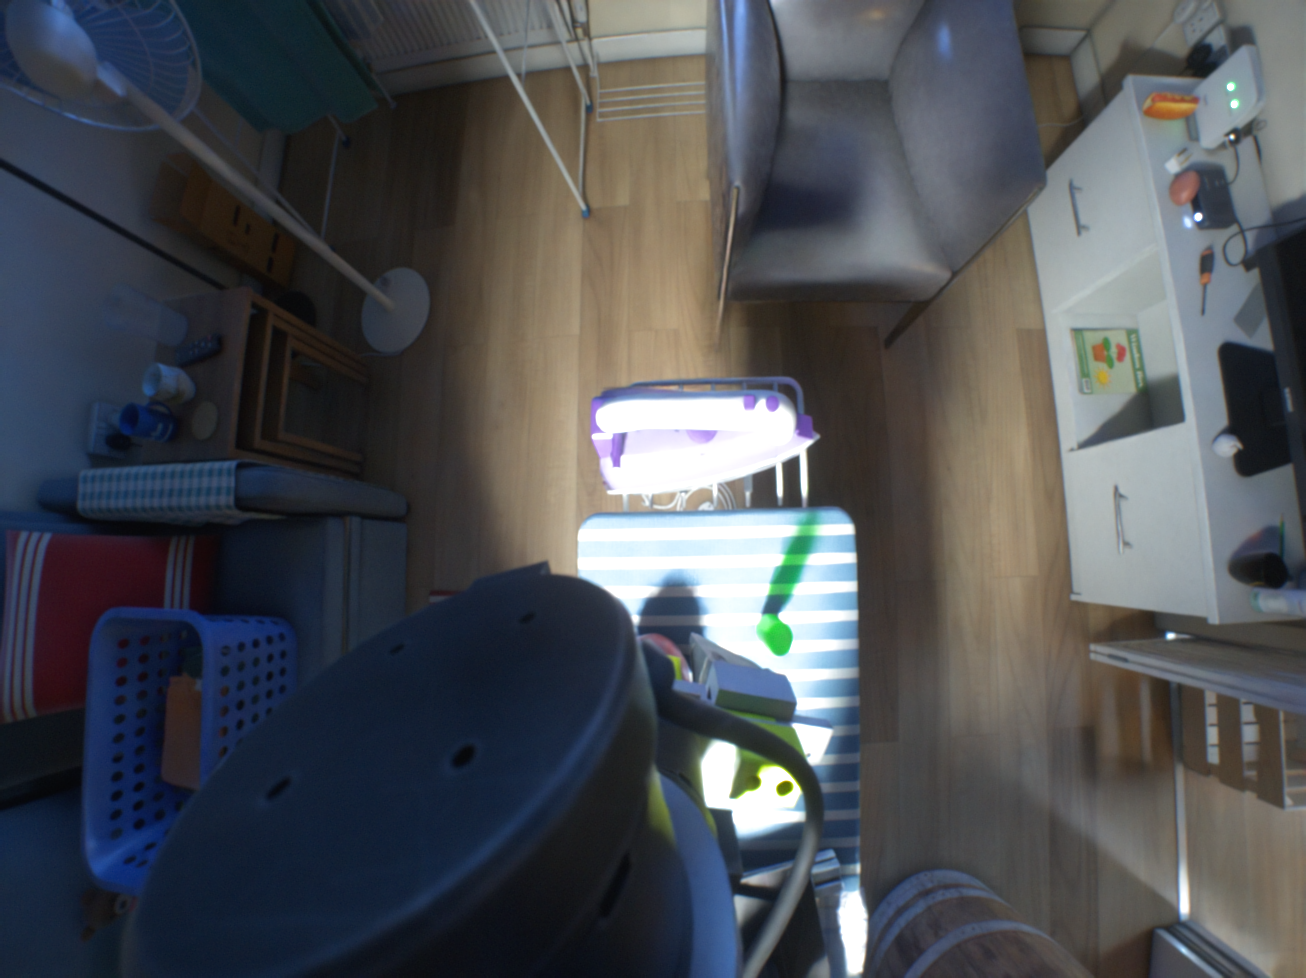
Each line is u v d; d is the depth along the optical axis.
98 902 0.821
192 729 0.869
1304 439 0.809
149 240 1.225
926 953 1.012
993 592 1.346
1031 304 1.426
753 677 0.203
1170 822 1.232
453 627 0.067
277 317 1.186
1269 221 0.947
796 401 1.447
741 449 0.485
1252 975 1.006
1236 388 0.906
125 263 1.162
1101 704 1.286
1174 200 0.952
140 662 0.893
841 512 0.526
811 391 1.447
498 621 0.065
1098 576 1.202
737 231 0.895
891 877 1.283
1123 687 1.285
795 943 0.437
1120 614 1.308
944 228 0.957
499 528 1.471
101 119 1.080
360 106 1.083
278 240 1.559
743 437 0.477
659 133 1.577
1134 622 1.302
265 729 0.052
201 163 1.373
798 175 1.000
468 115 1.645
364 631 1.203
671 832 0.062
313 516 1.084
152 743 0.882
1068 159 1.237
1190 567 0.939
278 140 1.669
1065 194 1.261
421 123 1.659
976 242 0.902
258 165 1.595
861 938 0.473
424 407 1.531
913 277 1.040
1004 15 0.763
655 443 0.481
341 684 0.058
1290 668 0.916
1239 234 0.950
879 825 1.302
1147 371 1.295
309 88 1.039
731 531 0.531
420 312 1.549
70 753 0.869
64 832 0.842
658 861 0.052
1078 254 1.231
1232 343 0.916
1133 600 1.088
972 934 0.984
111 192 1.117
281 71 0.978
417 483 1.506
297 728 0.050
